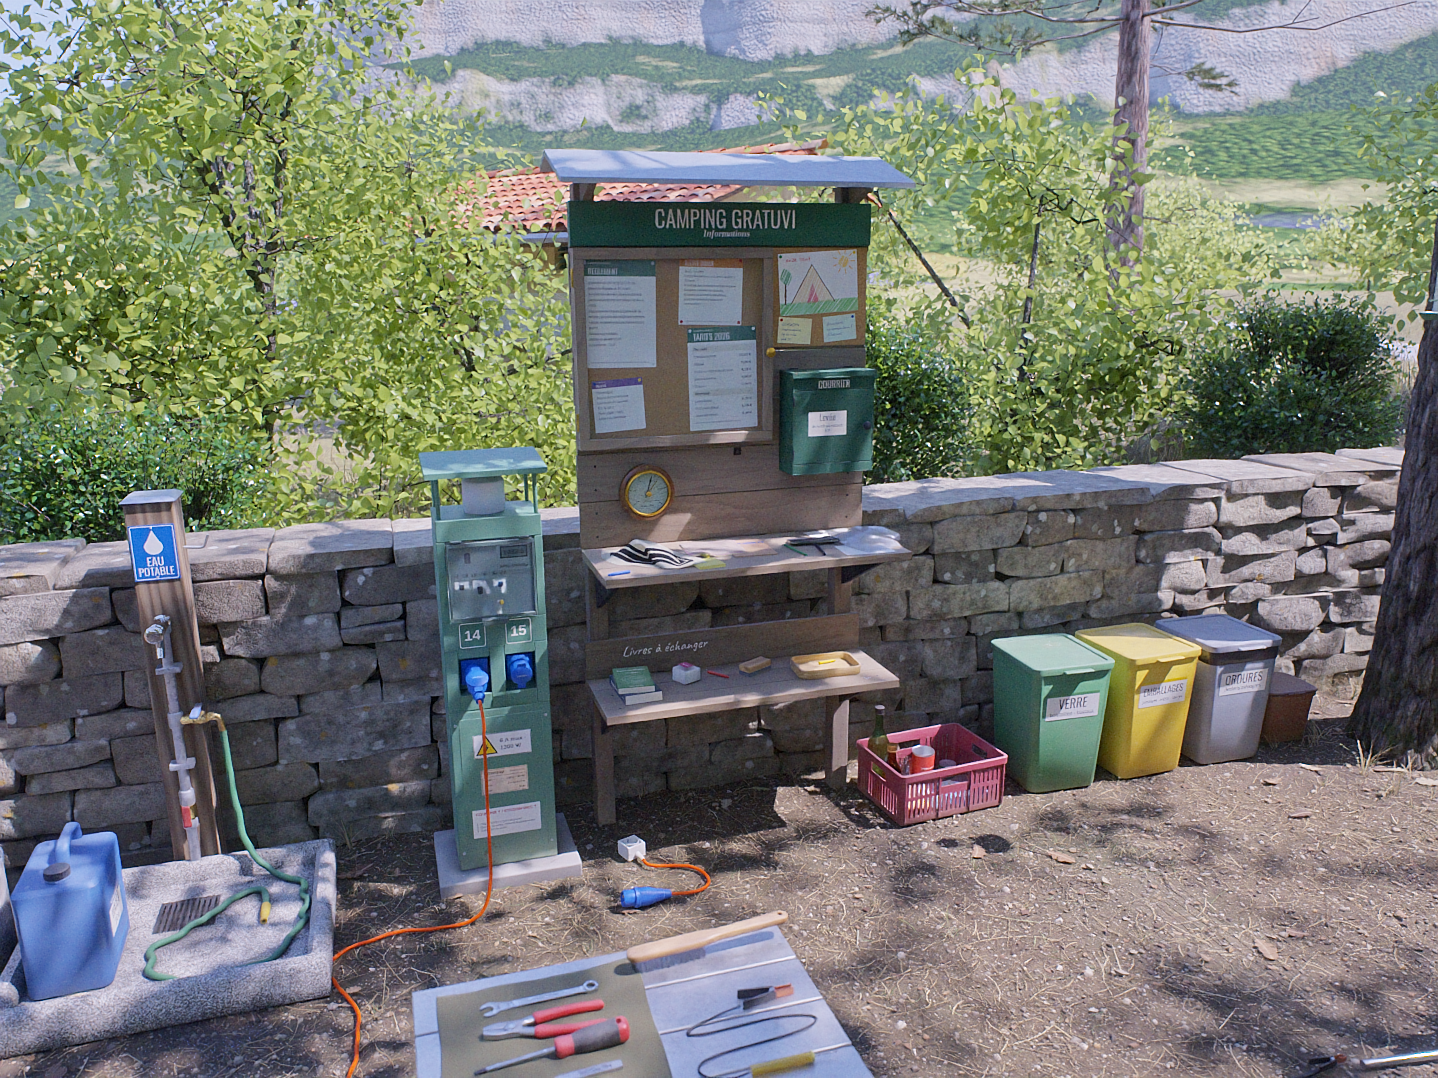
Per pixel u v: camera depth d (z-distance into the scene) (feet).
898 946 9.034
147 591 9.291
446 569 9.427
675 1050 4.829
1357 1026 8.031
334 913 9.468
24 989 8.316
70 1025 7.899
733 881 10.032
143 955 8.750
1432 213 20.993
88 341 18.174
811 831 10.929
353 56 19.878
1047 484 13.015
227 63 17.403
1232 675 11.971
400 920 9.482
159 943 8.828
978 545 12.318
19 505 12.044
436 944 9.134
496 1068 4.701
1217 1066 7.634
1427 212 19.583
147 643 9.387
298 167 25.759
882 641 12.295
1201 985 8.511
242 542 10.522
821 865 10.294
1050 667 11.224
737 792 11.721
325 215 18.499
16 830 9.896
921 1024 8.097
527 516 9.419
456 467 9.231
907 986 8.529
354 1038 8.015
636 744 11.576
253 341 21.364
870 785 11.479
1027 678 11.358
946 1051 7.815
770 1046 4.848
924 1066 7.670
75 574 9.597
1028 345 23.027
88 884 8.133
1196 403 18.933
